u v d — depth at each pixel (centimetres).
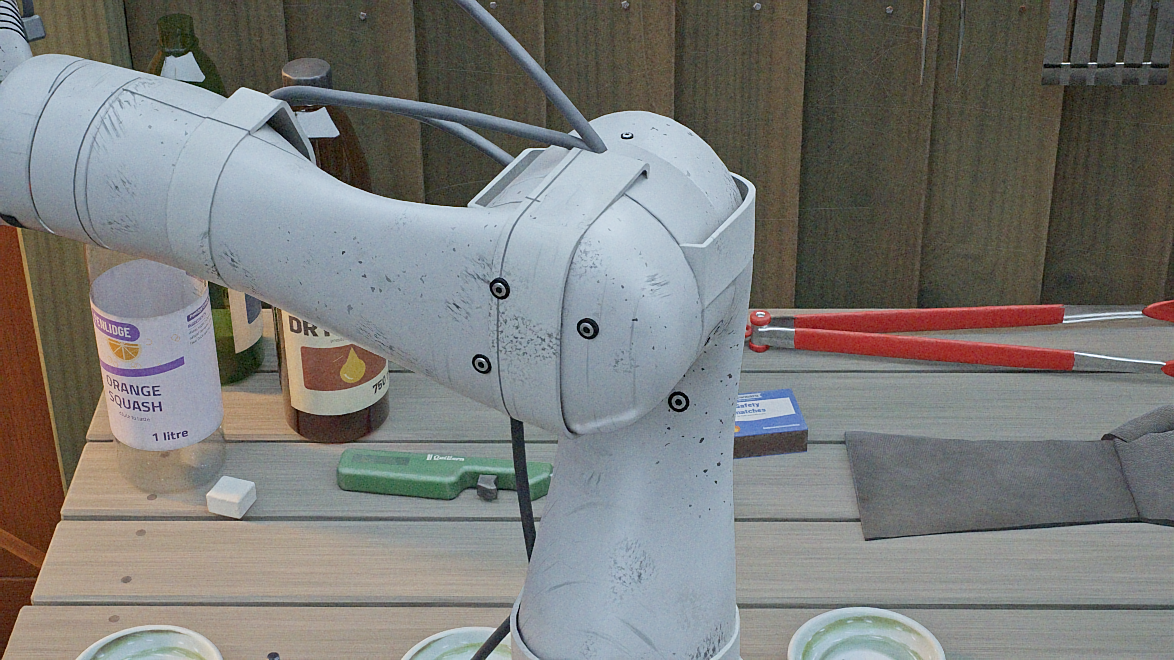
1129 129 167.0
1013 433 158.0
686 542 84.6
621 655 84.6
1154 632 139.6
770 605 143.1
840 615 138.1
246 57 165.2
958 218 171.9
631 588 84.6
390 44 164.1
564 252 73.0
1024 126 166.8
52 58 85.5
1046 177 168.8
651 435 84.0
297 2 163.5
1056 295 175.7
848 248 173.4
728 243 77.0
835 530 148.8
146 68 167.1
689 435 83.7
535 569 87.4
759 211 171.4
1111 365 162.6
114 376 148.6
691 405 83.3
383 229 76.3
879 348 165.2
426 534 149.1
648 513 84.5
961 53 164.4
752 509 150.9
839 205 171.5
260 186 79.1
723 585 85.7
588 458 85.4
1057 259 174.0
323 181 78.2
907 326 168.1
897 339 164.5
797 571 145.2
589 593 85.1
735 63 164.9
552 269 73.1
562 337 74.1
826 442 158.3
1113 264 173.4
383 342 78.6
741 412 157.2
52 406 180.2
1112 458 153.9
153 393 148.3
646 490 84.4
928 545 147.3
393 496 152.7
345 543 148.4
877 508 149.7
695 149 78.7
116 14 162.5
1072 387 162.8
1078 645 138.6
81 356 177.5
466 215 74.9
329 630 140.9
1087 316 168.9
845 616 138.2
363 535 149.1
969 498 150.4
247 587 144.6
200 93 83.5
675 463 84.1
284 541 148.7
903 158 168.4
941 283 175.3
